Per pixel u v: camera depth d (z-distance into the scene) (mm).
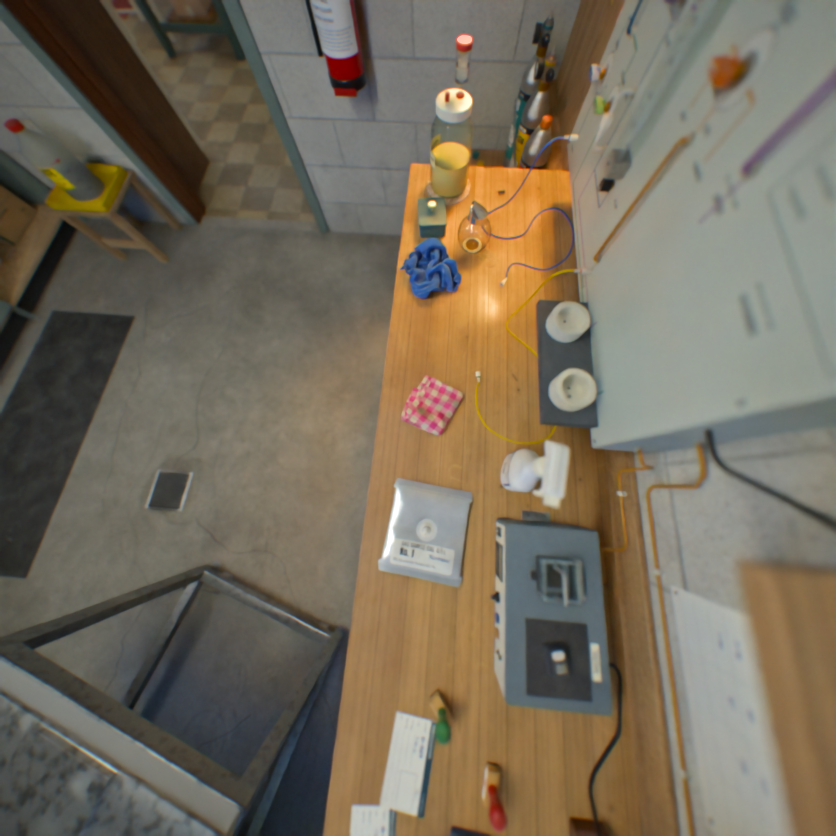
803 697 152
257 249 1861
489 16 981
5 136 1485
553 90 1049
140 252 1864
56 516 1413
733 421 278
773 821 294
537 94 899
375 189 1598
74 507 1424
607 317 479
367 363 1627
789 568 171
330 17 908
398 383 653
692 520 410
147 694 1210
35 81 1254
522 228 774
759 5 270
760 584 172
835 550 266
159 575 1336
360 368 1619
